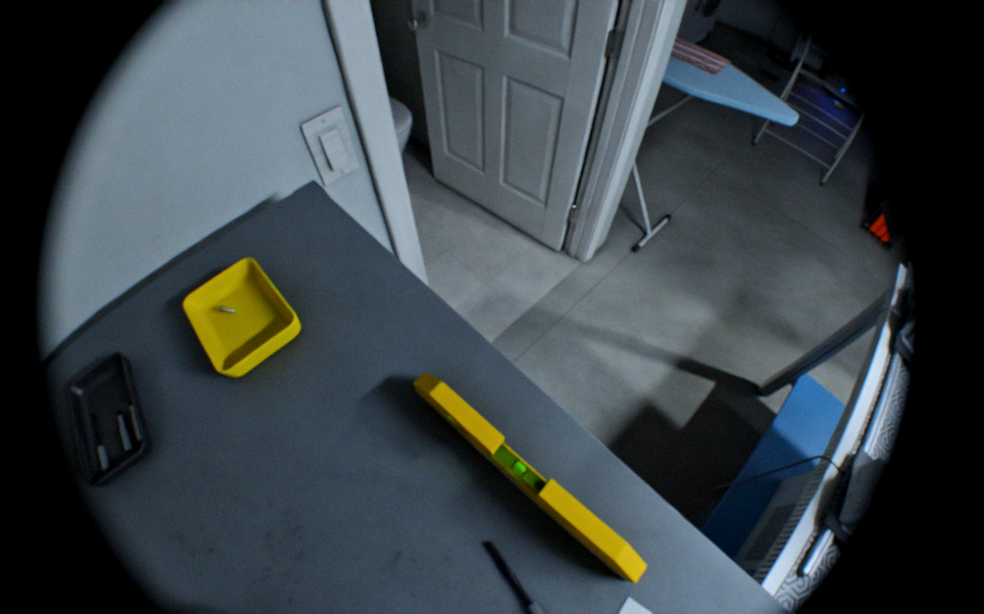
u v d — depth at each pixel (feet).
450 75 5.456
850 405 2.253
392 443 1.073
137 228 1.466
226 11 1.211
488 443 0.940
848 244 6.603
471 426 0.963
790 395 4.323
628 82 3.913
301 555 0.920
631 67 3.777
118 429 1.082
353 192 2.217
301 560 0.913
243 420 1.113
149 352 1.241
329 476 1.027
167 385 1.175
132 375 1.163
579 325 5.816
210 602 0.847
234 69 1.374
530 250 6.622
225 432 1.093
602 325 5.806
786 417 4.184
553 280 6.270
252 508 0.980
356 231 1.509
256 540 0.936
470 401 1.132
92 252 1.368
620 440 4.896
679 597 0.844
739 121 8.748
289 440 1.081
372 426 1.100
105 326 1.304
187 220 1.616
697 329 5.723
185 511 0.969
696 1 9.014
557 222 6.050
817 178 7.639
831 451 2.082
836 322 5.701
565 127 4.753
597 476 1.011
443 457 1.050
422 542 0.938
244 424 1.106
